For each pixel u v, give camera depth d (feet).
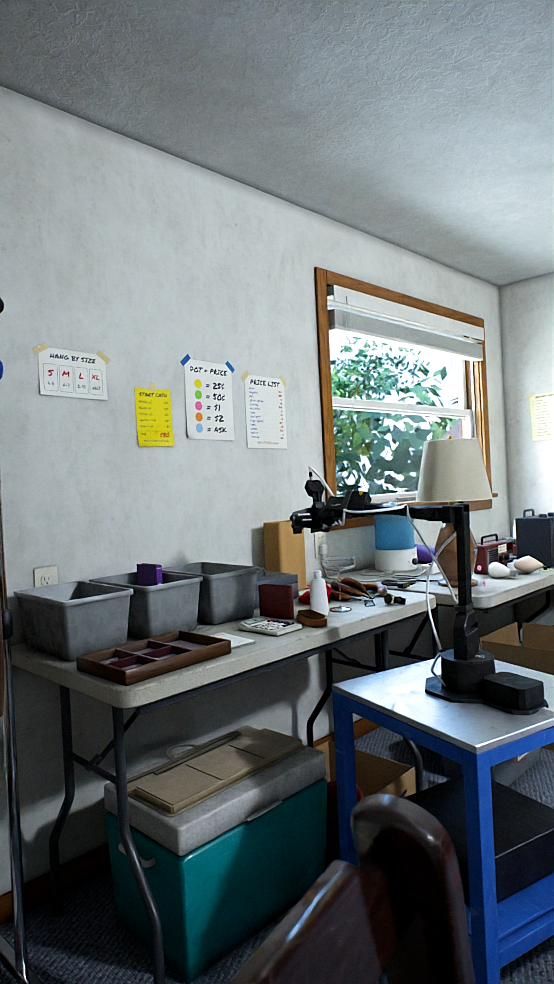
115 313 6.558
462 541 4.952
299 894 5.640
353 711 5.074
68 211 6.218
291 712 8.236
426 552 9.392
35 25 5.055
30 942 5.310
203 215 7.429
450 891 1.808
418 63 5.756
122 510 6.550
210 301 7.467
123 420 6.589
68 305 6.190
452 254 10.811
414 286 10.620
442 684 4.994
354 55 5.604
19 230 5.866
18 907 4.733
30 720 5.807
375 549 9.024
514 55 5.711
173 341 7.071
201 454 7.306
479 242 10.310
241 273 7.832
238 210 7.827
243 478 7.757
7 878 5.620
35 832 5.810
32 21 5.011
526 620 12.251
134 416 6.684
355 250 9.493
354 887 1.682
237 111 6.357
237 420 7.715
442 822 4.913
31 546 5.860
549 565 8.470
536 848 4.649
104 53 5.418
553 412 12.191
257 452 7.938
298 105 6.307
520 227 9.761
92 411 6.340
